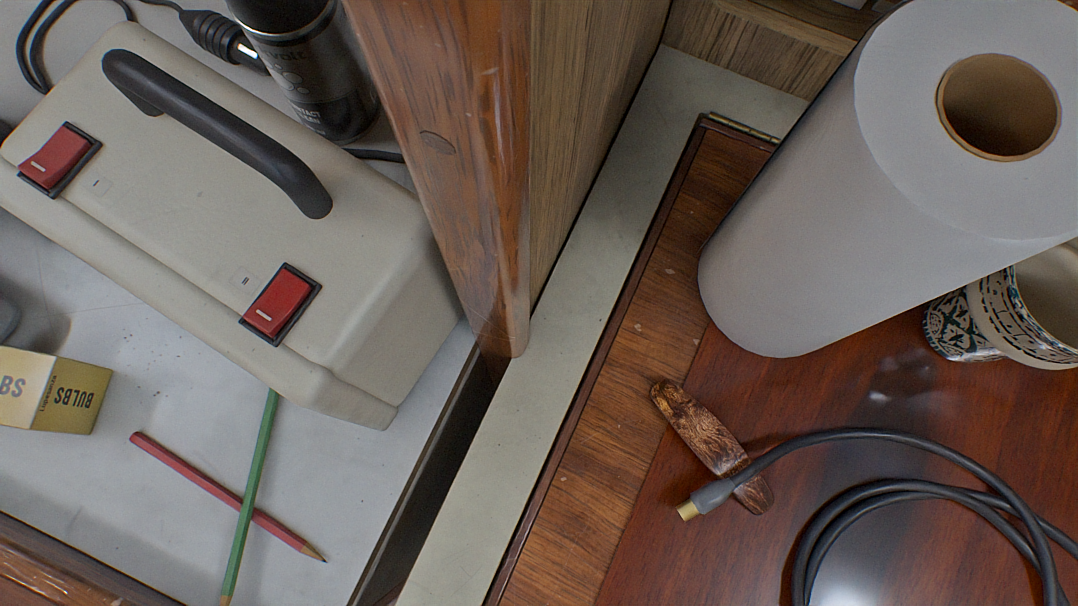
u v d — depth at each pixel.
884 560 0.419
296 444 0.440
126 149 0.305
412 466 0.437
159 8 0.519
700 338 0.456
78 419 0.428
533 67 0.189
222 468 0.437
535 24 0.172
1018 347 0.366
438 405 0.446
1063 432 0.438
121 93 0.312
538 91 0.207
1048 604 0.405
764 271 0.351
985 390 0.444
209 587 0.420
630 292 0.464
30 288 0.466
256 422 0.444
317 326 0.285
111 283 0.467
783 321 0.375
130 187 0.300
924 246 0.247
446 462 0.581
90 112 0.309
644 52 0.452
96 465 0.438
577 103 0.284
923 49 0.250
